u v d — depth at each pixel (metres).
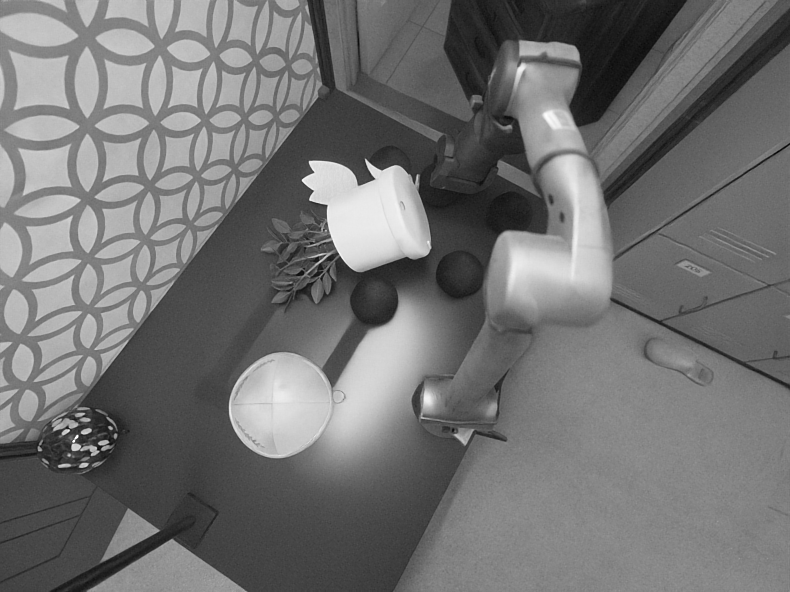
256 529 0.660
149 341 0.728
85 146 0.473
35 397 0.604
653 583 1.328
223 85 0.612
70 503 1.042
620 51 1.356
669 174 1.159
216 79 0.594
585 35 1.228
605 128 1.746
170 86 0.532
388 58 1.803
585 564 1.336
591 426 1.444
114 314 0.661
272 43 0.658
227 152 0.699
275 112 0.760
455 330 0.749
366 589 0.644
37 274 0.504
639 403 1.468
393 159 0.750
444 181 0.642
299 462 0.686
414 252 0.614
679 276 1.185
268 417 0.640
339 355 0.731
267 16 0.618
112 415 0.696
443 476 0.687
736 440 1.446
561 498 1.383
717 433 1.450
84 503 1.098
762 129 0.816
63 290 0.550
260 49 0.641
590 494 1.389
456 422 0.576
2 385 0.543
